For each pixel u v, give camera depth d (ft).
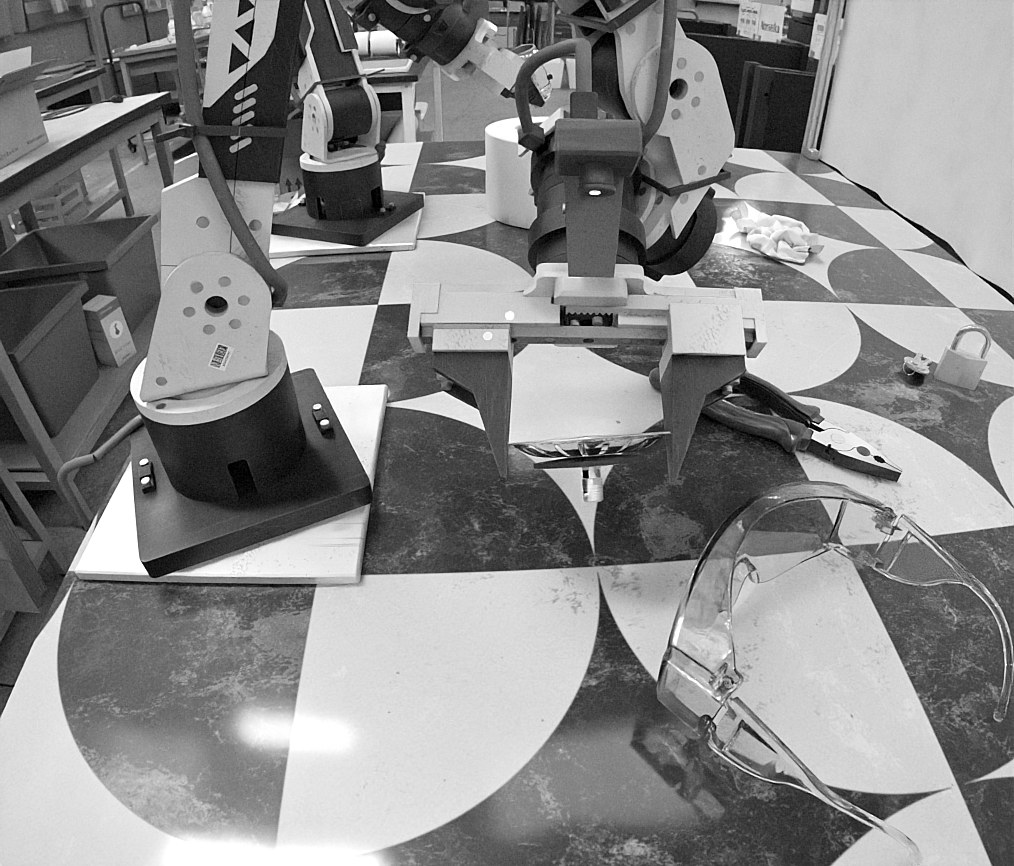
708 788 0.837
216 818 0.773
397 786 0.836
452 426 1.477
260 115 0.822
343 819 0.792
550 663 1.008
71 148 4.387
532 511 1.274
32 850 0.690
